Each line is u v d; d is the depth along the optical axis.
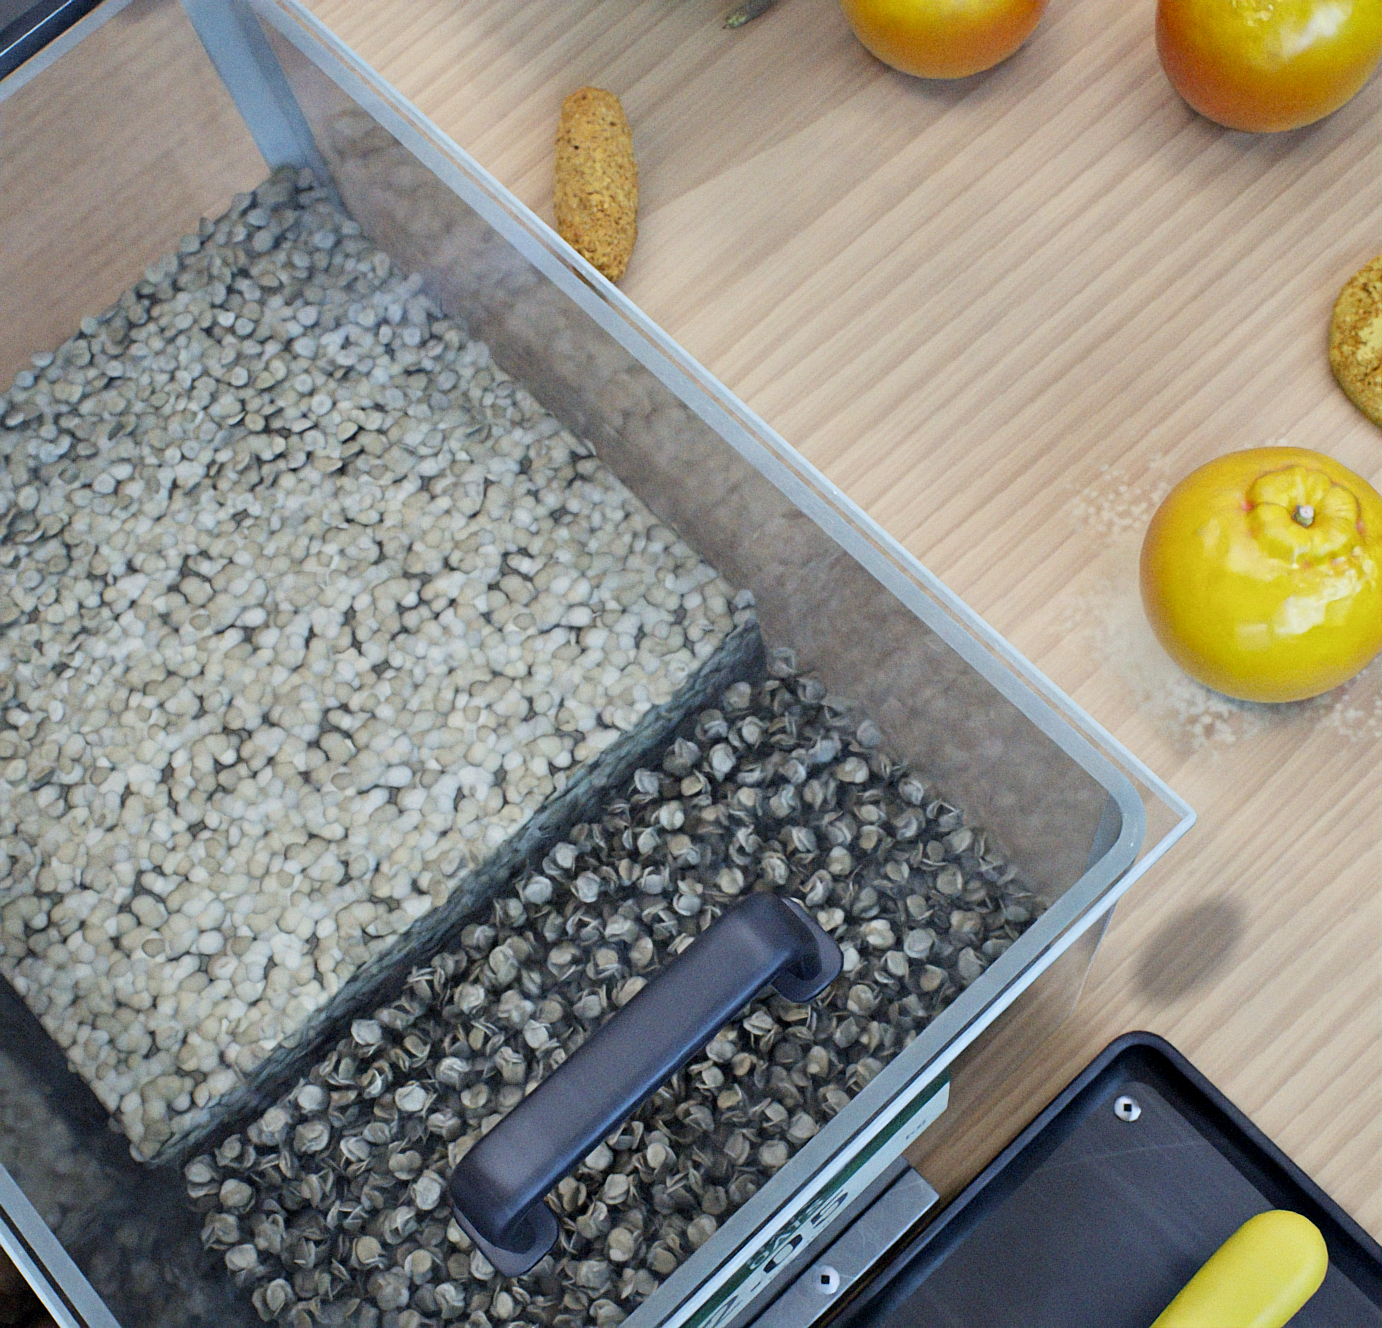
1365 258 0.663
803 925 0.374
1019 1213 0.560
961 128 0.701
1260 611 0.552
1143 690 0.617
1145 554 0.584
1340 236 0.667
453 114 0.730
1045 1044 0.580
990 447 0.654
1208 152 0.685
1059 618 0.629
